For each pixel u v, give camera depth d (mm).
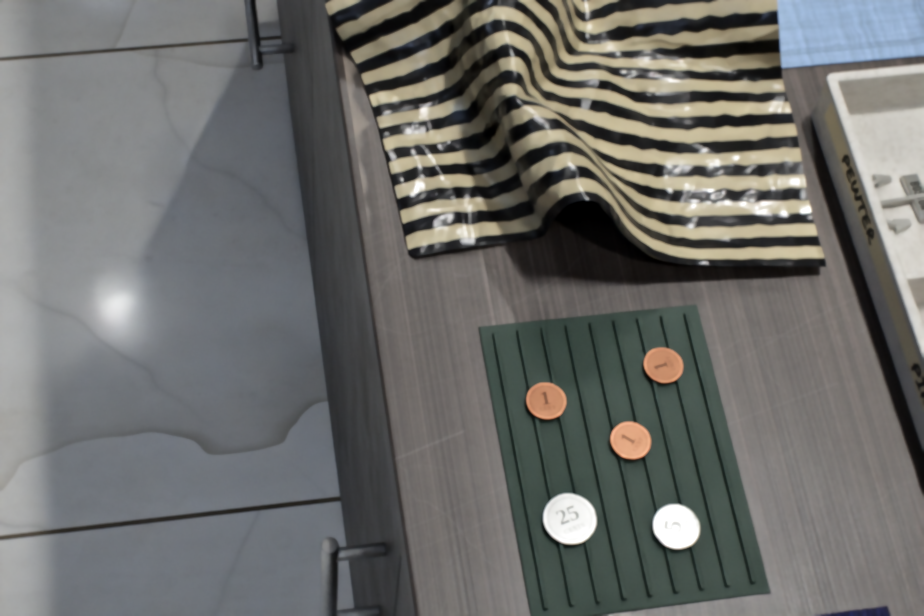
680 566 736
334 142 1197
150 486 1703
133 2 2013
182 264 1836
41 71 1953
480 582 727
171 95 1949
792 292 812
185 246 1848
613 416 769
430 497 745
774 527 750
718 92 862
